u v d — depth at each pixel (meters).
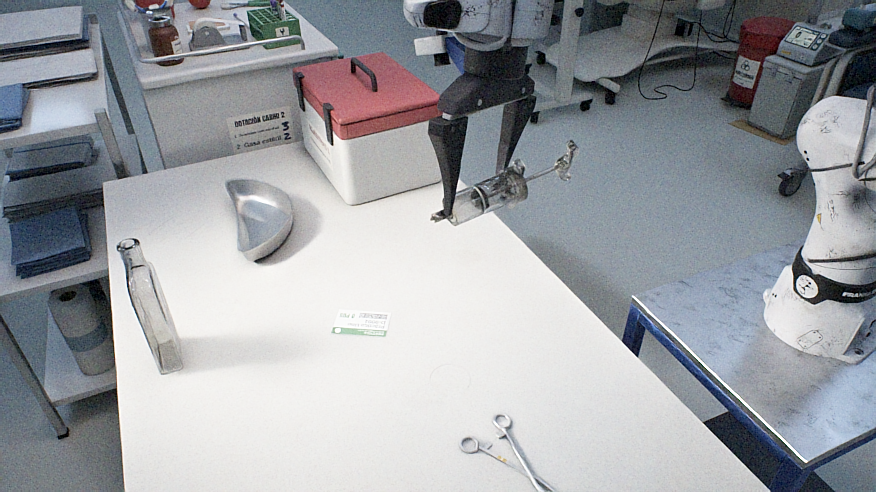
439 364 0.897
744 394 0.933
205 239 1.150
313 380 0.874
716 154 2.959
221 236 1.158
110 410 1.750
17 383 1.832
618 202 2.619
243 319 0.975
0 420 1.724
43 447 1.652
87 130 1.311
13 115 1.273
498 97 0.572
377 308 0.995
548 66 3.912
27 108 1.368
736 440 1.369
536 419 0.818
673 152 2.978
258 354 0.915
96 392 1.672
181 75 1.311
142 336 0.946
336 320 0.971
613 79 3.731
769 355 0.997
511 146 0.644
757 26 3.167
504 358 0.906
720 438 1.373
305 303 1.005
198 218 1.207
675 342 1.036
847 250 0.901
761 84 3.072
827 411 0.907
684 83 3.675
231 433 0.802
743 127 3.188
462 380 0.873
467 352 0.916
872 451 1.630
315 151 1.352
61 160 1.816
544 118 3.293
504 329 0.955
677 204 2.605
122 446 0.787
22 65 1.524
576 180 2.769
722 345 1.016
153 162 2.922
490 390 0.858
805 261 0.969
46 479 1.575
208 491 0.736
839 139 0.860
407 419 0.819
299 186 1.303
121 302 1.009
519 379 0.873
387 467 0.761
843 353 0.983
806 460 0.841
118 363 0.902
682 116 3.305
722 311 1.082
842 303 0.948
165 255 1.111
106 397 1.788
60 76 1.464
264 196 1.249
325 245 1.133
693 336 1.033
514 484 0.741
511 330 0.953
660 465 0.761
